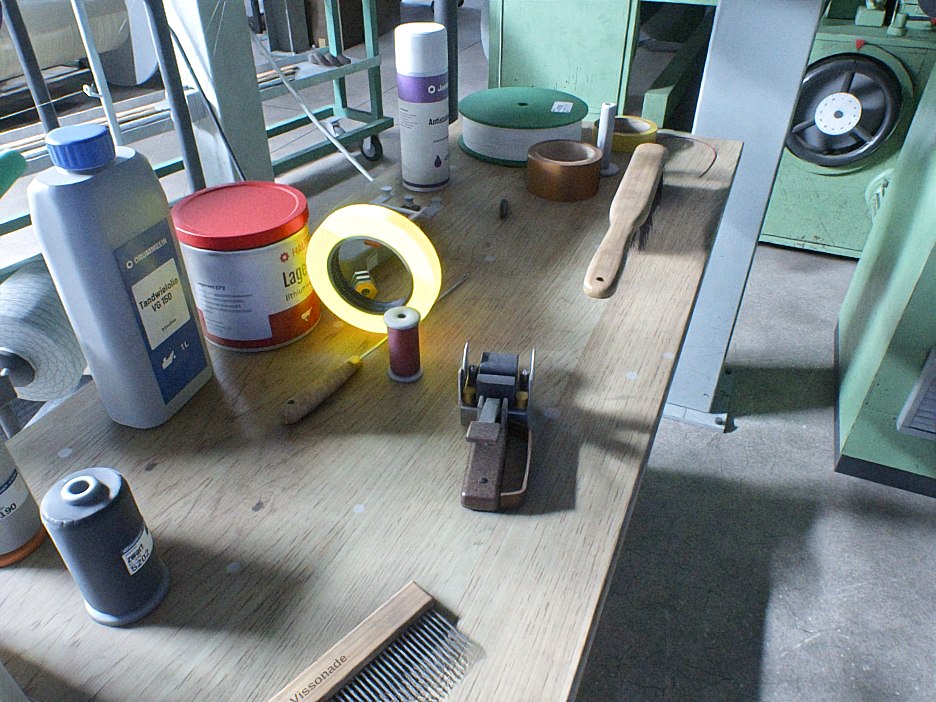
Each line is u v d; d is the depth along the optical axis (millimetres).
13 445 539
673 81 3096
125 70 3902
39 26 3259
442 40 842
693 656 1249
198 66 1799
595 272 639
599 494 500
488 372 554
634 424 561
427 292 615
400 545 463
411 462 526
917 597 1349
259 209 612
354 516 483
